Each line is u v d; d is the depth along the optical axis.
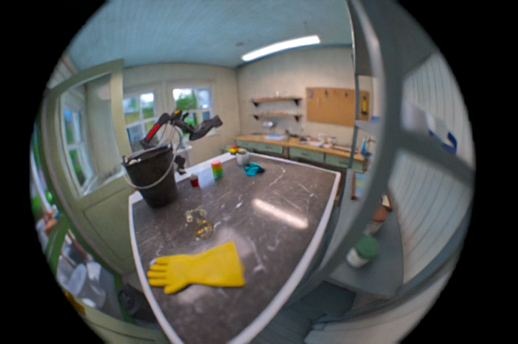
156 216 0.466
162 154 0.475
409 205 0.259
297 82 1.848
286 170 0.830
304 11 0.516
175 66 1.543
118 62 0.348
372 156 0.130
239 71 2.515
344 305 0.285
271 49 1.168
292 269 0.271
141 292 0.521
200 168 0.962
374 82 0.926
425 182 0.167
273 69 2.004
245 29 0.971
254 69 2.256
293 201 0.540
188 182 0.757
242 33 1.065
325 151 1.399
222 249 0.341
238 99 2.896
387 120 0.086
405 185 0.334
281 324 0.490
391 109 0.077
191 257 0.308
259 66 2.150
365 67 0.372
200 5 0.401
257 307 0.185
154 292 0.175
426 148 0.050
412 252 0.129
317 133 2.012
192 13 0.486
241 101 2.861
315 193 0.575
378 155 0.109
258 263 0.300
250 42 1.285
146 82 1.289
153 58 1.065
